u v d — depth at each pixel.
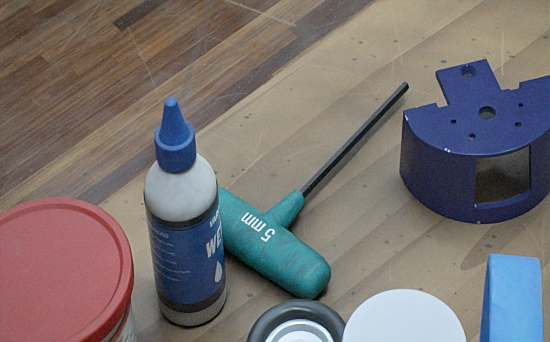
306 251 0.824
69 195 2.182
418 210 0.868
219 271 0.804
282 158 0.905
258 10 2.463
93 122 2.292
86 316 0.724
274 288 0.832
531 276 0.505
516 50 0.964
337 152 0.888
